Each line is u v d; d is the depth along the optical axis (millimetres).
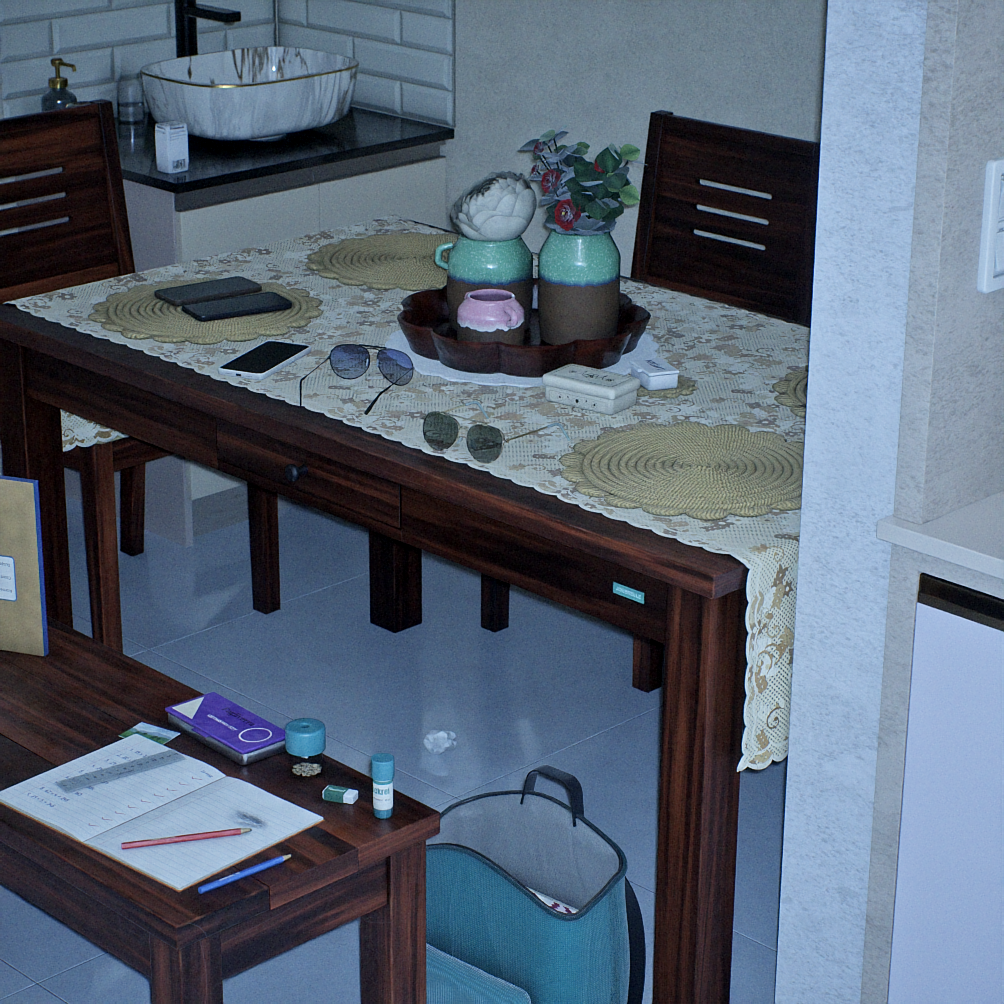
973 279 2672
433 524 3199
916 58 2599
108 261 4658
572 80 4854
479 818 3251
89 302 3859
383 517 3267
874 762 2882
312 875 2807
